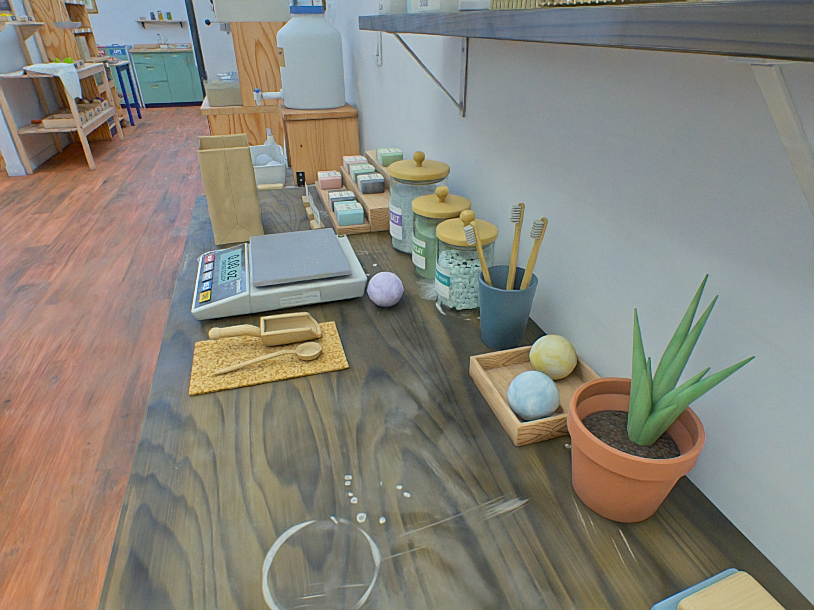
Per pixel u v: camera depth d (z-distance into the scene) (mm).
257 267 801
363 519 465
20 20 4664
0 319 2524
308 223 1145
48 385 2064
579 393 474
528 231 755
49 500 1568
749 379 427
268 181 1777
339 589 408
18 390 2037
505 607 395
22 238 3467
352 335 737
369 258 975
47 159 5441
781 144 372
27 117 5139
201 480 505
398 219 958
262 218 1175
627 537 448
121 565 426
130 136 6531
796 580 412
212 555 434
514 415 543
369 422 577
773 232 388
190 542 445
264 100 2727
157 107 8699
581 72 582
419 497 486
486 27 441
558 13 340
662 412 425
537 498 485
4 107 4609
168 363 678
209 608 395
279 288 775
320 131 1759
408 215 948
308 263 814
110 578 417
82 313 2573
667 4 253
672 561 428
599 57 549
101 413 1916
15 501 1565
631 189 530
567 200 646
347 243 930
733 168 412
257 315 788
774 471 417
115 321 2503
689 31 243
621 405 499
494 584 411
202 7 3779
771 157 381
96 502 1561
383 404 604
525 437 539
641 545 441
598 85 557
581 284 643
